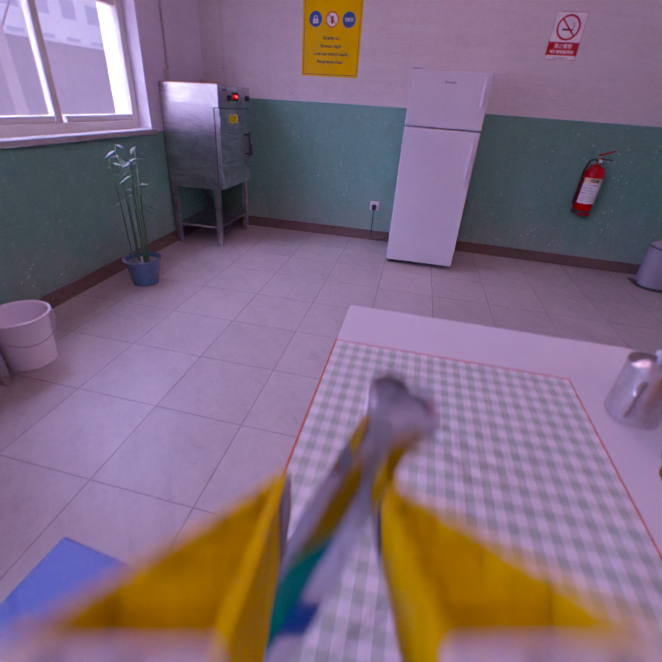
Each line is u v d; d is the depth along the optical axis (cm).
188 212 370.9
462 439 60.1
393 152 350.5
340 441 58.5
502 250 368.7
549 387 72.8
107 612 6.7
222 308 249.8
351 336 85.0
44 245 226.1
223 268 307.4
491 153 332.9
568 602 6.4
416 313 258.8
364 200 377.0
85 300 249.2
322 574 10.6
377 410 10.3
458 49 303.7
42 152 215.0
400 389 10.2
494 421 64.0
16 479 133.4
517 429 62.6
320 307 258.5
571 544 46.1
